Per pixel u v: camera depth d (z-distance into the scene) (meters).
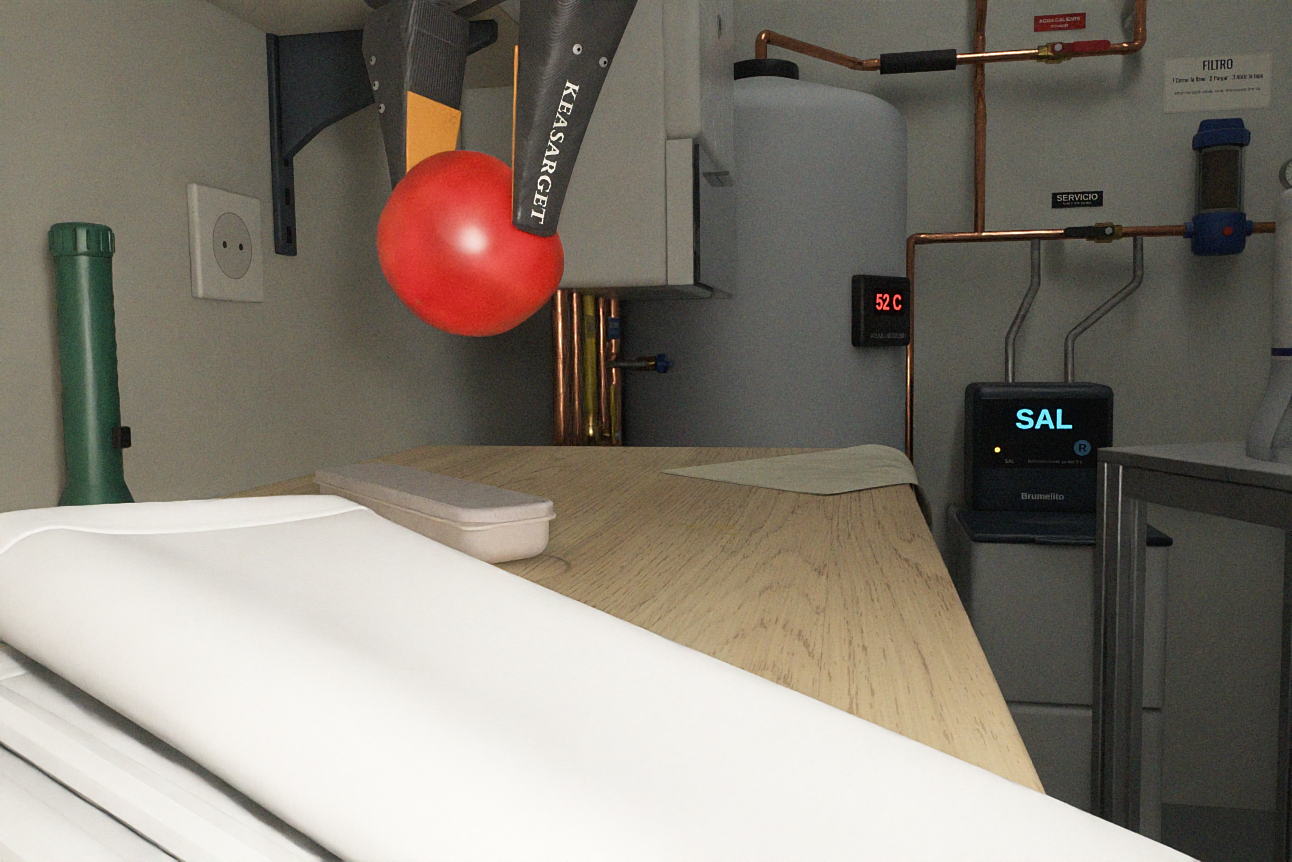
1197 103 2.030
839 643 0.372
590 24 0.317
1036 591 1.731
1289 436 1.054
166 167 0.712
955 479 2.178
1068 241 2.098
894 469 0.852
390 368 1.063
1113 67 2.057
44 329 0.604
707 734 0.176
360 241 0.997
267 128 0.837
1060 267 2.105
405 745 0.140
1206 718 2.119
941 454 2.180
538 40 0.317
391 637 0.191
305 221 0.895
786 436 1.669
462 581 0.220
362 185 1.001
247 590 0.192
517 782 0.135
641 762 0.162
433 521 0.532
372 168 1.022
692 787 0.158
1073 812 0.169
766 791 0.162
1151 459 1.123
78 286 0.489
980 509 1.982
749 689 0.191
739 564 0.507
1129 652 1.199
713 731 0.177
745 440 1.676
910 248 2.095
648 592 0.452
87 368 0.493
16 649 0.207
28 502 0.592
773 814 0.155
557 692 0.183
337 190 0.952
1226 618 2.096
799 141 1.635
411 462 0.970
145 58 0.691
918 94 2.132
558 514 0.663
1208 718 2.118
